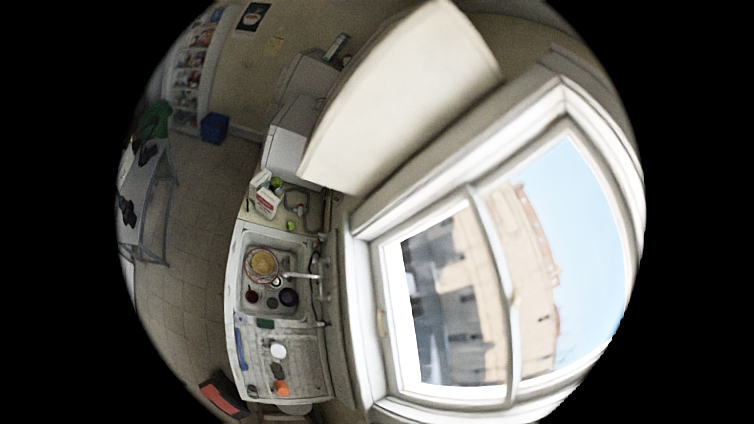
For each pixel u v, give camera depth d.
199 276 0.826
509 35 0.265
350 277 0.690
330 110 0.415
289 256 1.027
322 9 0.709
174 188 0.787
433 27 0.217
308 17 0.757
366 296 0.687
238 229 0.715
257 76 1.178
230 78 1.008
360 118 0.449
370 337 0.581
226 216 1.315
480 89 0.366
